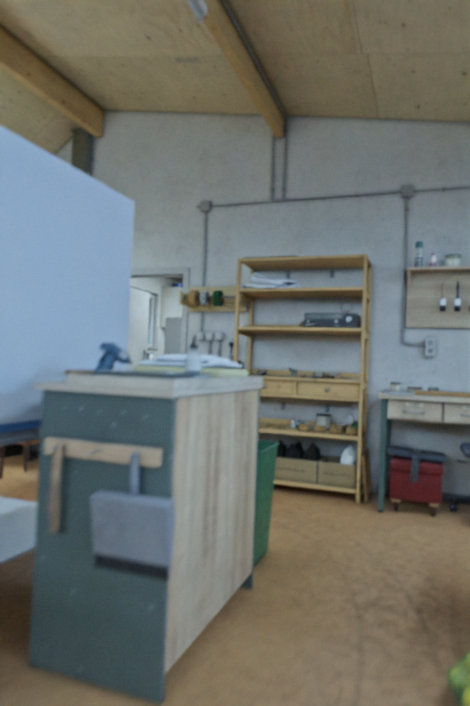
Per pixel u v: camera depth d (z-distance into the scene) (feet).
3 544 6.506
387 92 12.216
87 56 13.282
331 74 11.905
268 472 8.428
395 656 5.706
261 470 8.031
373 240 13.569
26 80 13.379
